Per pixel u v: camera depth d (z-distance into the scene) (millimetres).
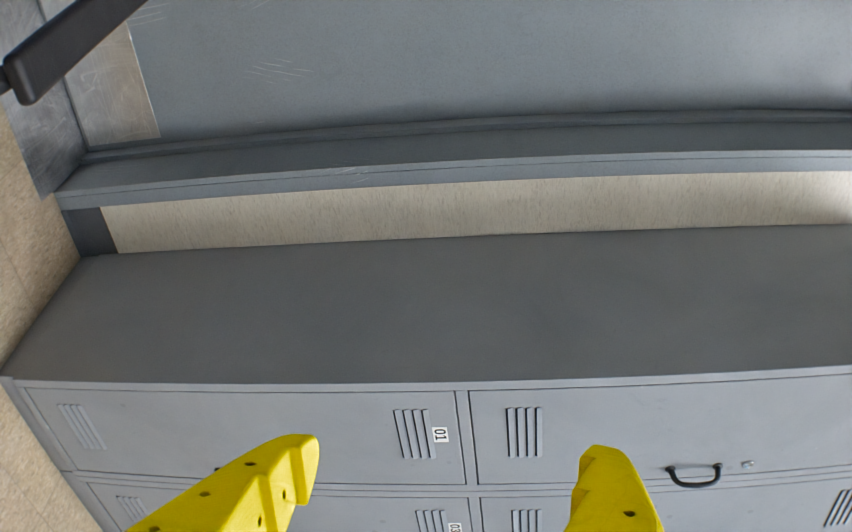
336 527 1411
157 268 1474
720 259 1303
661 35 1317
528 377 1110
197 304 1353
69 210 1481
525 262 1357
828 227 1351
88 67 1432
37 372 1229
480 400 1140
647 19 1300
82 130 1532
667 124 1387
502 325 1216
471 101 1439
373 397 1154
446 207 1419
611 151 1312
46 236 1419
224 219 1473
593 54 1355
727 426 1145
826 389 1079
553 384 1106
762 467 1210
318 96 1454
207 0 1333
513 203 1402
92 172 1498
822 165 1275
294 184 1395
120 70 1434
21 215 1333
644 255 1337
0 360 1249
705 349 1115
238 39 1383
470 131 1437
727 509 1295
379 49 1382
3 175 1273
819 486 1242
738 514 1305
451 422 1178
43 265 1407
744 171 1301
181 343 1261
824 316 1142
